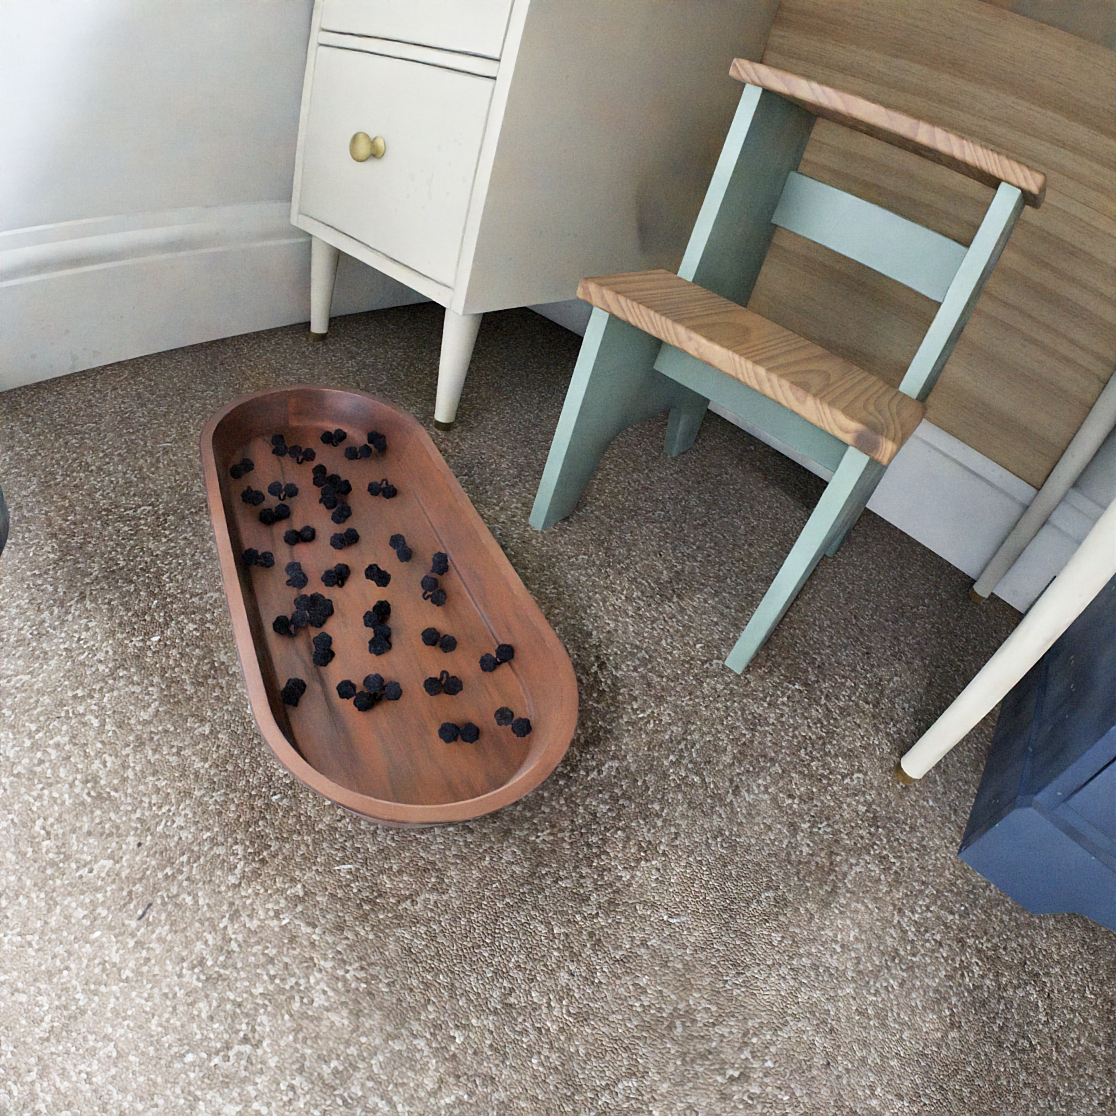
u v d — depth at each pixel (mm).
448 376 698
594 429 611
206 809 360
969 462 752
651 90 613
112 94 538
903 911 409
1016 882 423
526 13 454
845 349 792
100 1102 226
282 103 684
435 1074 283
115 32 500
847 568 732
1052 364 635
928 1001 358
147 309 696
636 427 864
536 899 372
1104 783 370
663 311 488
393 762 384
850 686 580
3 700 366
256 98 657
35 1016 244
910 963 378
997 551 760
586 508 694
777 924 388
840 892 414
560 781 440
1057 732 443
